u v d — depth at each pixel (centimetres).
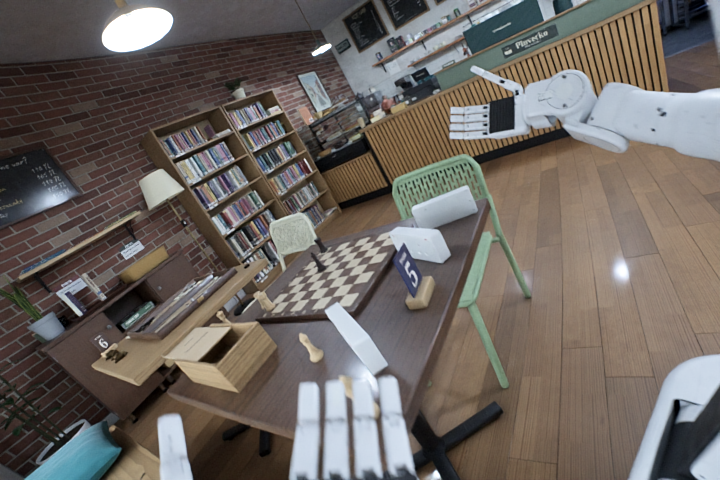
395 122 389.3
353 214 442.3
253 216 394.5
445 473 97.1
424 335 52.4
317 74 541.0
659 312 111.0
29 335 213.5
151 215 299.7
